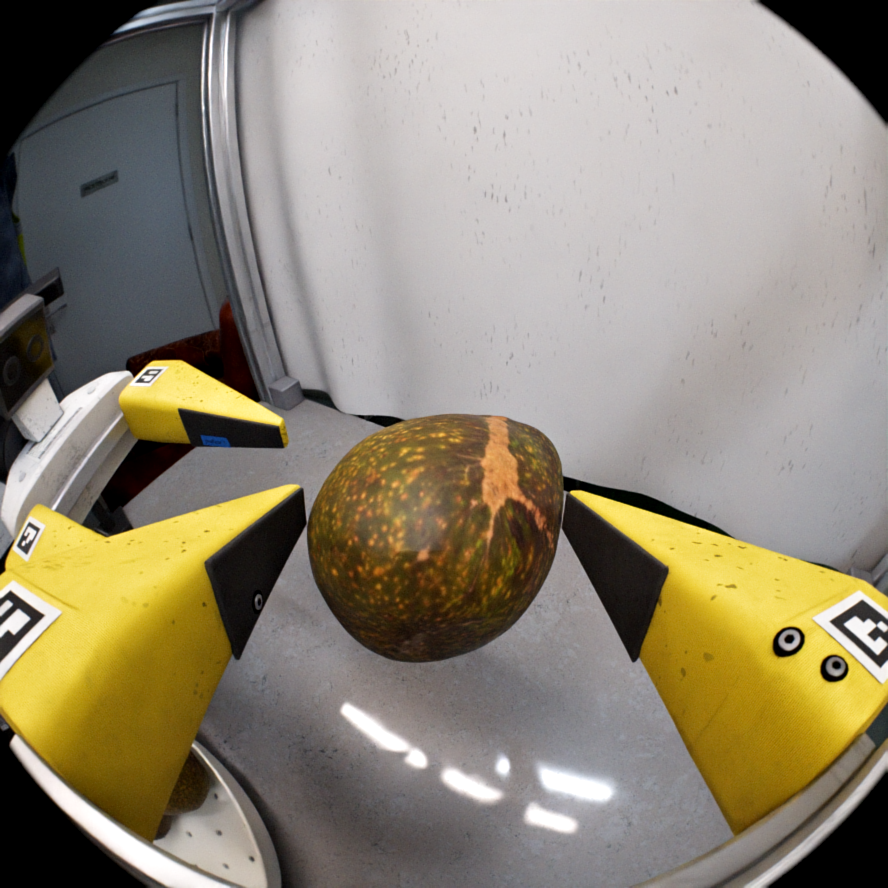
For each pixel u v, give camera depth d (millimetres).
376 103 251
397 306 394
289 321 520
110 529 344
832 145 86
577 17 132
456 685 245
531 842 143
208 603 52
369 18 179
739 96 116
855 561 228
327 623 287
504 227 276
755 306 209
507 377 359
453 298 339
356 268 396
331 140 302
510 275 300
